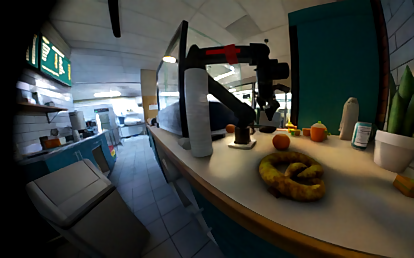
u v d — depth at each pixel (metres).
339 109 0.516
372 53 0.293
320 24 0.401
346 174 0.160
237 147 0.337
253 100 4.679
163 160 1.016
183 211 0.849
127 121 4.294
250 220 0.100
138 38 0.989
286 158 0.222
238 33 1.537
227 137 0.485
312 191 0.114
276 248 0.106
